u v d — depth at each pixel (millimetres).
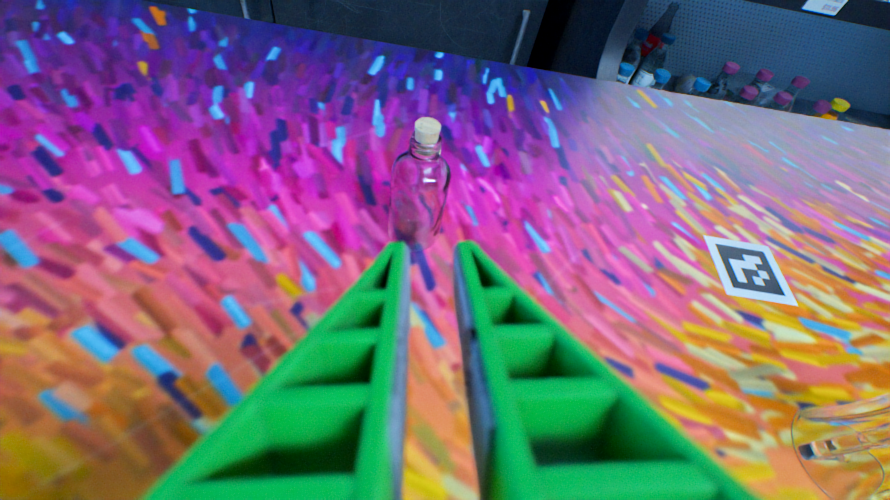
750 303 323
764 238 373
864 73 1211
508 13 873
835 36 1130
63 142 314
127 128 333
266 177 325
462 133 397
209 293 259
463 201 342
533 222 340
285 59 427
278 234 294
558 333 64
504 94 451
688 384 272
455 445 227
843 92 1283
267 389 52
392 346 60
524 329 65
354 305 75
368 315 76
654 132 451
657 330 294
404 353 69
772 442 257
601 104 470
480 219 333
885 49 1149
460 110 420
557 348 64
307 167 338
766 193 415
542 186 369
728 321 309
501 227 331
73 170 300
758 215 391
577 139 421
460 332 84
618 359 275
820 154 478
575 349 60
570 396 52
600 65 731
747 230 376
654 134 449
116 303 246
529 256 317
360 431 53
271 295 264
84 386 217
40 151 306
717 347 293
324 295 270
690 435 251
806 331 315
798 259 363
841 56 1172
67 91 349
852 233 397
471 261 89
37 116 326
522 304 73
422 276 291
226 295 260
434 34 918
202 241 281
